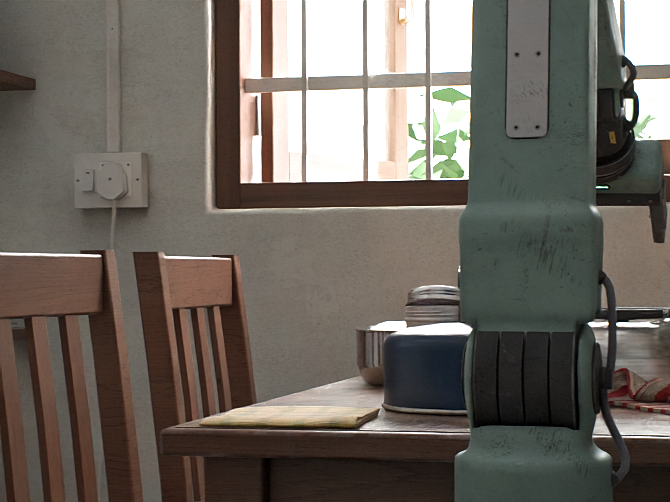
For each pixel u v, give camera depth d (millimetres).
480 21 1155
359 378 2180
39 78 2848
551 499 1094
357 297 2707
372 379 2042
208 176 2780
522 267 1122
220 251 2765
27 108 2853
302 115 2786
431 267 2678
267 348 2744
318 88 2790
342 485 1498
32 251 2847
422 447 1430
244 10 2820
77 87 2831
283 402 1776
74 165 2831
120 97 2809
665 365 1757
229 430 1475
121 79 2811
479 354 1119
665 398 1678
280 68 2890
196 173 2777
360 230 2708
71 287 1965
